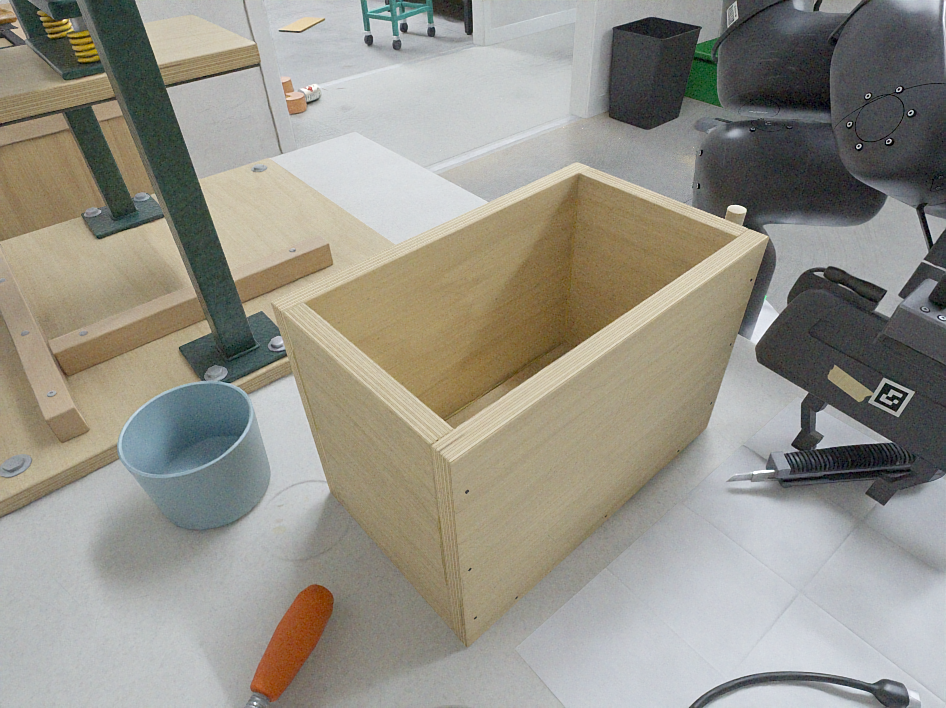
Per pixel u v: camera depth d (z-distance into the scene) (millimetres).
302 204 833
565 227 514
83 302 674
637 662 388
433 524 331
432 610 419
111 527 476
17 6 638
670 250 457
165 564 451
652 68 2834
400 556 418
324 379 359
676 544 450
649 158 2783
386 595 428
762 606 413
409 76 3773
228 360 582
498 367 548
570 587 428
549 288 542
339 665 393
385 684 384
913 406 430
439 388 503
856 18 438
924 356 413
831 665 384
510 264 487
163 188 469
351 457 395
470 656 395
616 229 488
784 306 1931
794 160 551
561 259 533
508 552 367
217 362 583
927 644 392
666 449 483
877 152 406
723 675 381
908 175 406
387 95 3523
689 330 392
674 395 433
